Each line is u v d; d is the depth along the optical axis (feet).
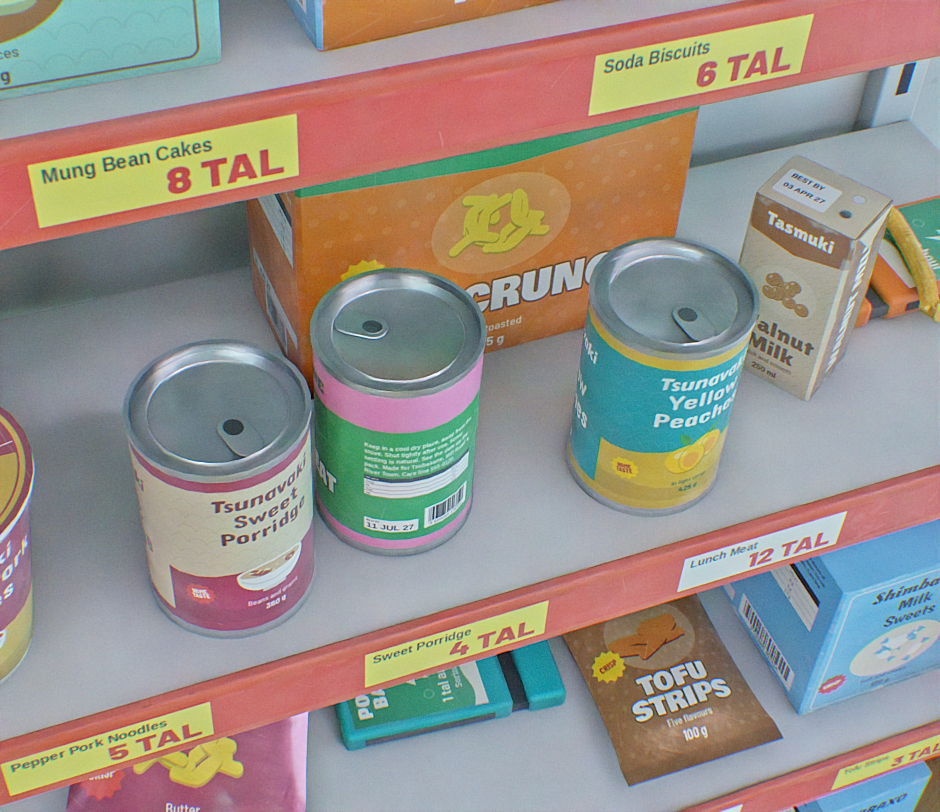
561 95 1.796
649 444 2.288
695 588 2.442
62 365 2.563
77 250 2.659
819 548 2.498
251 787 2.925
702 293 2.252
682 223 2.886
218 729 2.214
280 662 2.177
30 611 2.139
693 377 2.187
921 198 2.971
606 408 2.282
